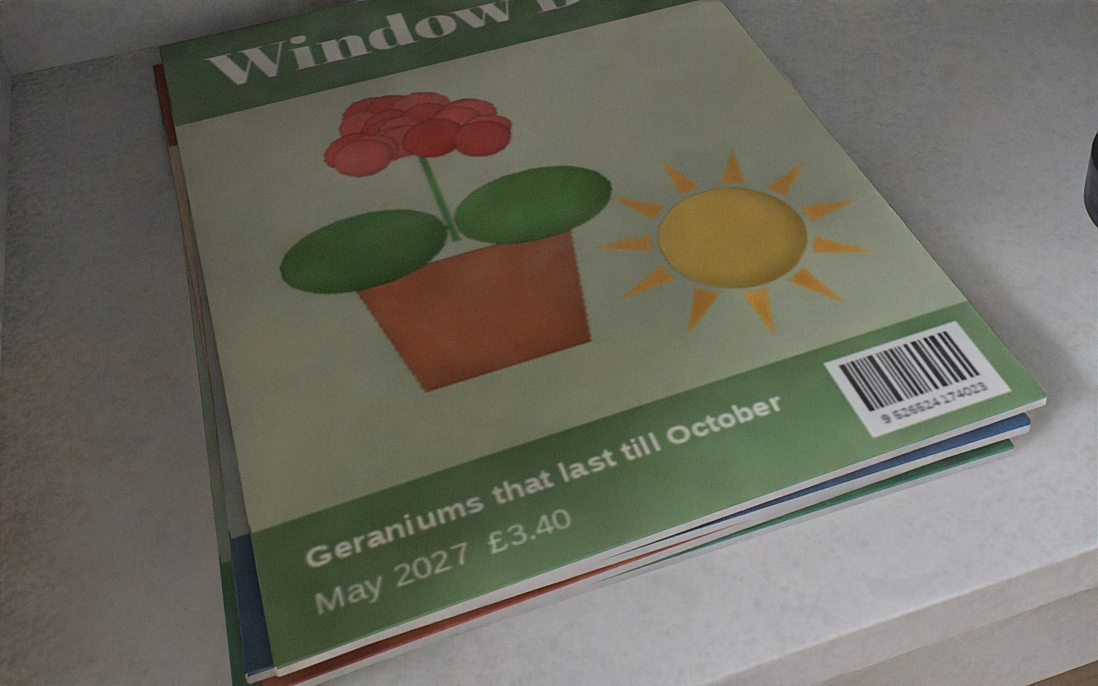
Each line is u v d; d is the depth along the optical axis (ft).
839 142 1.667
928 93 1.739
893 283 1.399
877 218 1.478
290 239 1.487
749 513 1.205
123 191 1.646
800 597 1.180
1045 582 1.212
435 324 1.378
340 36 1.798
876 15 1.884
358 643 1.110
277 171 1.581
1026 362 1.379
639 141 1.599
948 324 1.352
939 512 1.243
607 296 1.399
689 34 1.771
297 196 1.544
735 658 1.138
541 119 1.639
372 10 1.845
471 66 1.732
